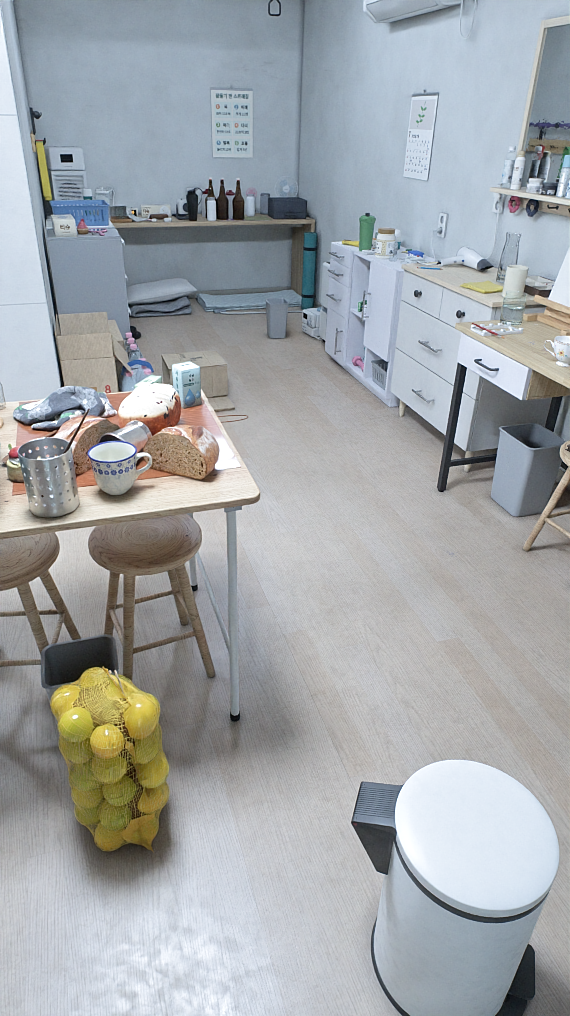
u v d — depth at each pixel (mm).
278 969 1256
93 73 4837
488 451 3252
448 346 2959
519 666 1969
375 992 1226
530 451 2543
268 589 2266
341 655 1994
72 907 1346
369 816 1088
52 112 4880
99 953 1273
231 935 1306
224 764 1651
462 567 2401
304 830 1502
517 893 965
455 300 2855
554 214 2789
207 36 4932
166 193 5381
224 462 1513
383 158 4147
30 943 1286
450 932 1005
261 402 3752
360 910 1352
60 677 1690
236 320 5253
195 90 5082
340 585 2294
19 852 1444
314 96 5056
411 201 3892
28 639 2028
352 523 2647
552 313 2534
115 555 1652
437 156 3569
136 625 2093
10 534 1256
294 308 5621
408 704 1832
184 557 1655
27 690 1849
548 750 1707
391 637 2068
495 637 2078
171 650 1999
